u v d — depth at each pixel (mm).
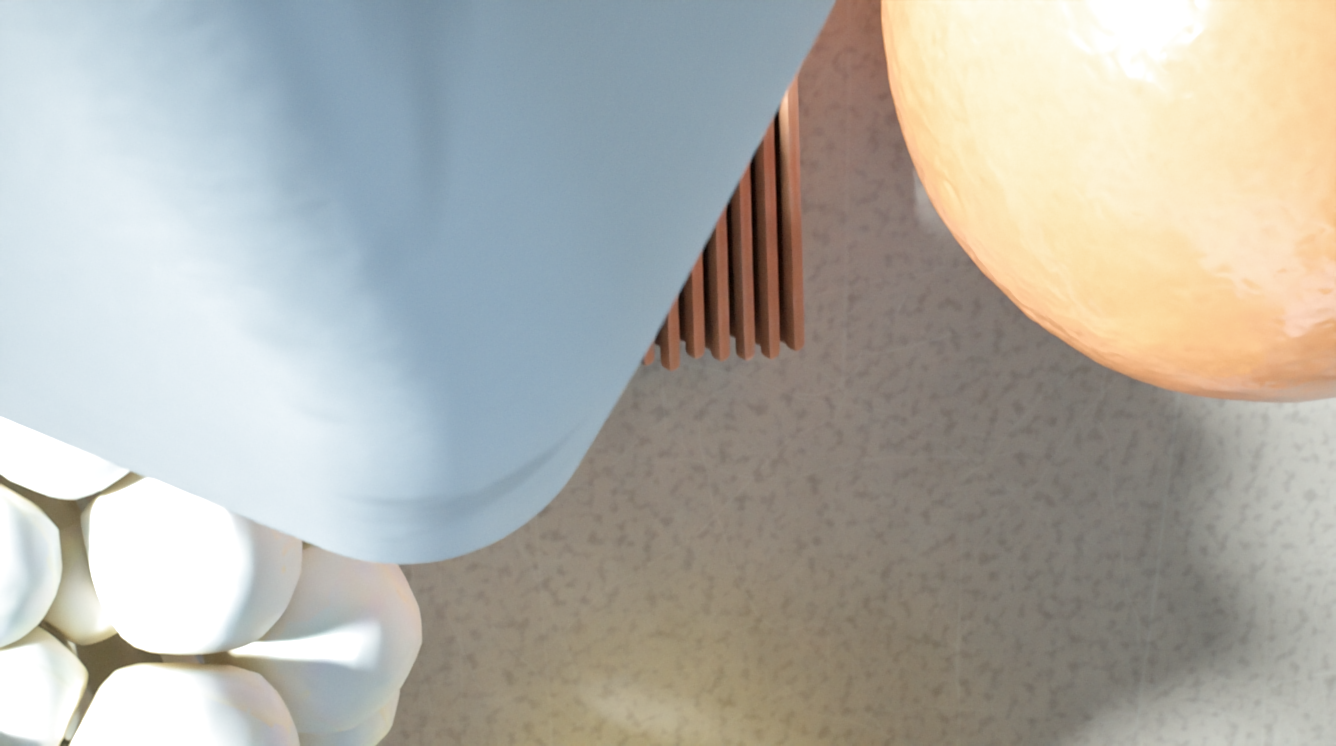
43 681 292
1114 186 303
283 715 299
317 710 307
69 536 298
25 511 289
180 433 65
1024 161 309
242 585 292
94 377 60
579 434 63
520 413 52
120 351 53
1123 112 300
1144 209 303
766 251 362
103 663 310
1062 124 304
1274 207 299
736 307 364
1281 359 313
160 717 292
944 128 319
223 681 296
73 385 64
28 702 292
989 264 327
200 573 290
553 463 66
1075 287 315
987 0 308
